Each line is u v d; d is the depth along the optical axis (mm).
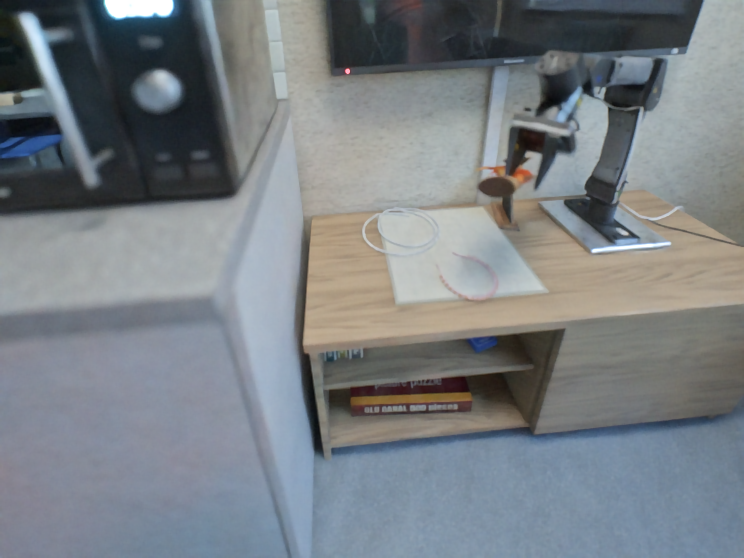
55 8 321
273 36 792
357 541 718
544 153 540
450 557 691
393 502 771
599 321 654
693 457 818
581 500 759
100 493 468
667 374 762
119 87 354
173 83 344
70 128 324
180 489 477
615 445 847
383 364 796
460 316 663
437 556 693
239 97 455
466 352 813
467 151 955
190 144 384
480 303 688
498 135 921
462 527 729
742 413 897
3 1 315
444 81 868
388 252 828
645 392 785
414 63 777
